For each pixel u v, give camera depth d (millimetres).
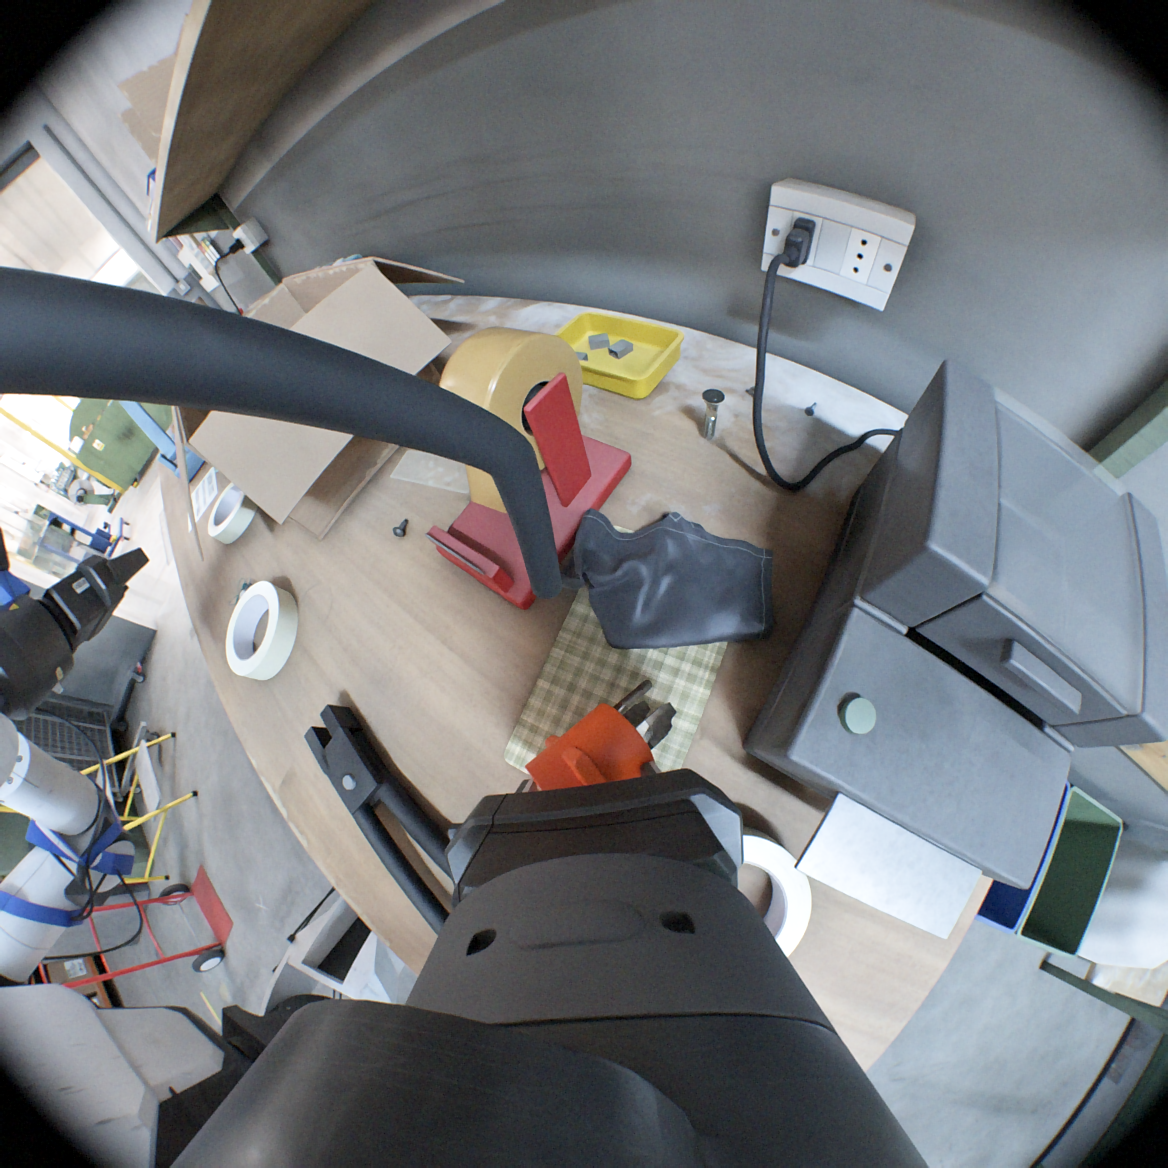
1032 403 195
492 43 139
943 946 147
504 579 275
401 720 288
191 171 206
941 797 127
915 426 169
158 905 1019
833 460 306
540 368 209
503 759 265
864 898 125
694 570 278
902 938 161
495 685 286
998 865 104
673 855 89
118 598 195
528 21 114
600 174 266
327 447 270
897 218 145
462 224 401
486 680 289
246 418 225
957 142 84
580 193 298
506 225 379
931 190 127
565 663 281
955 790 126
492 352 189
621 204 293
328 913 371
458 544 275
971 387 132
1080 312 106
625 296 416
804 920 167
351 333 256
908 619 152
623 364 387
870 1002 145
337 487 364
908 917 115
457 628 309
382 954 344
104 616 186
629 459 321
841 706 155
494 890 63
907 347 258
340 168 332
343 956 337
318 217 461
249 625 348
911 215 150
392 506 374
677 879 62
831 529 284
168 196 219
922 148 104
